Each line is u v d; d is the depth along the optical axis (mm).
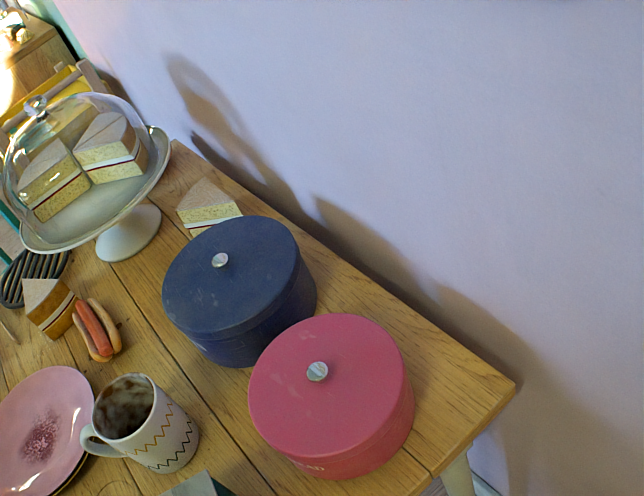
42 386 665
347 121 479
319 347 507
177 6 614
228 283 586
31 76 1527
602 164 270
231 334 555
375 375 469
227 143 852
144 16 748
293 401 475
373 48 370
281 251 596
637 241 283
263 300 556
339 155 543
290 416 466
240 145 801
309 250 704
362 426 440
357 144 495
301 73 485
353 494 472
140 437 481
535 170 320
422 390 523
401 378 460
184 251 650
